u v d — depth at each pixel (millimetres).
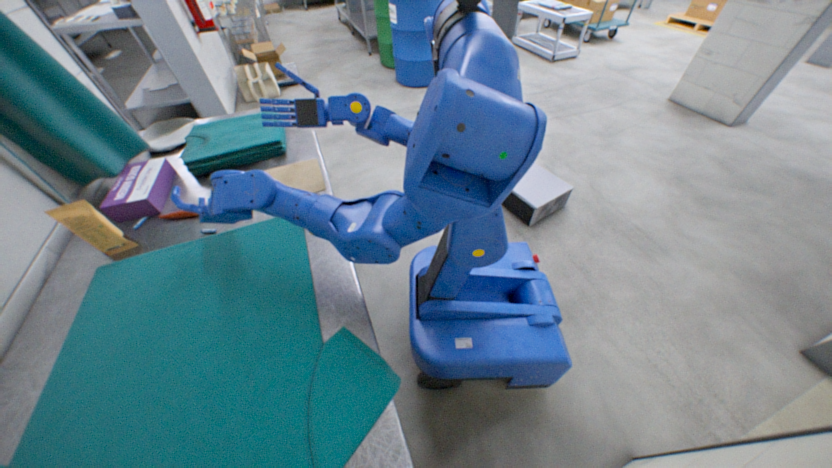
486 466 1061
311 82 3563
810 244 1685
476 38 355
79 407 540
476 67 340
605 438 1105
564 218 1886
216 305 675
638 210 1914
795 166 2171
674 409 1161
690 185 2064
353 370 569
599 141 2482
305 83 812
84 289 721
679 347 1321
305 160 1072
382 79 3556
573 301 1490
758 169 2161
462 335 1013
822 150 2295
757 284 1522
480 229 675
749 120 2636
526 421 1150
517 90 356
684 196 1990
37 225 780
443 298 1036
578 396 1202
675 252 1677
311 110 815
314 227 571
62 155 863
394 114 833
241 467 474
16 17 910
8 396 561
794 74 3276
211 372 575
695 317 1413
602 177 2155
